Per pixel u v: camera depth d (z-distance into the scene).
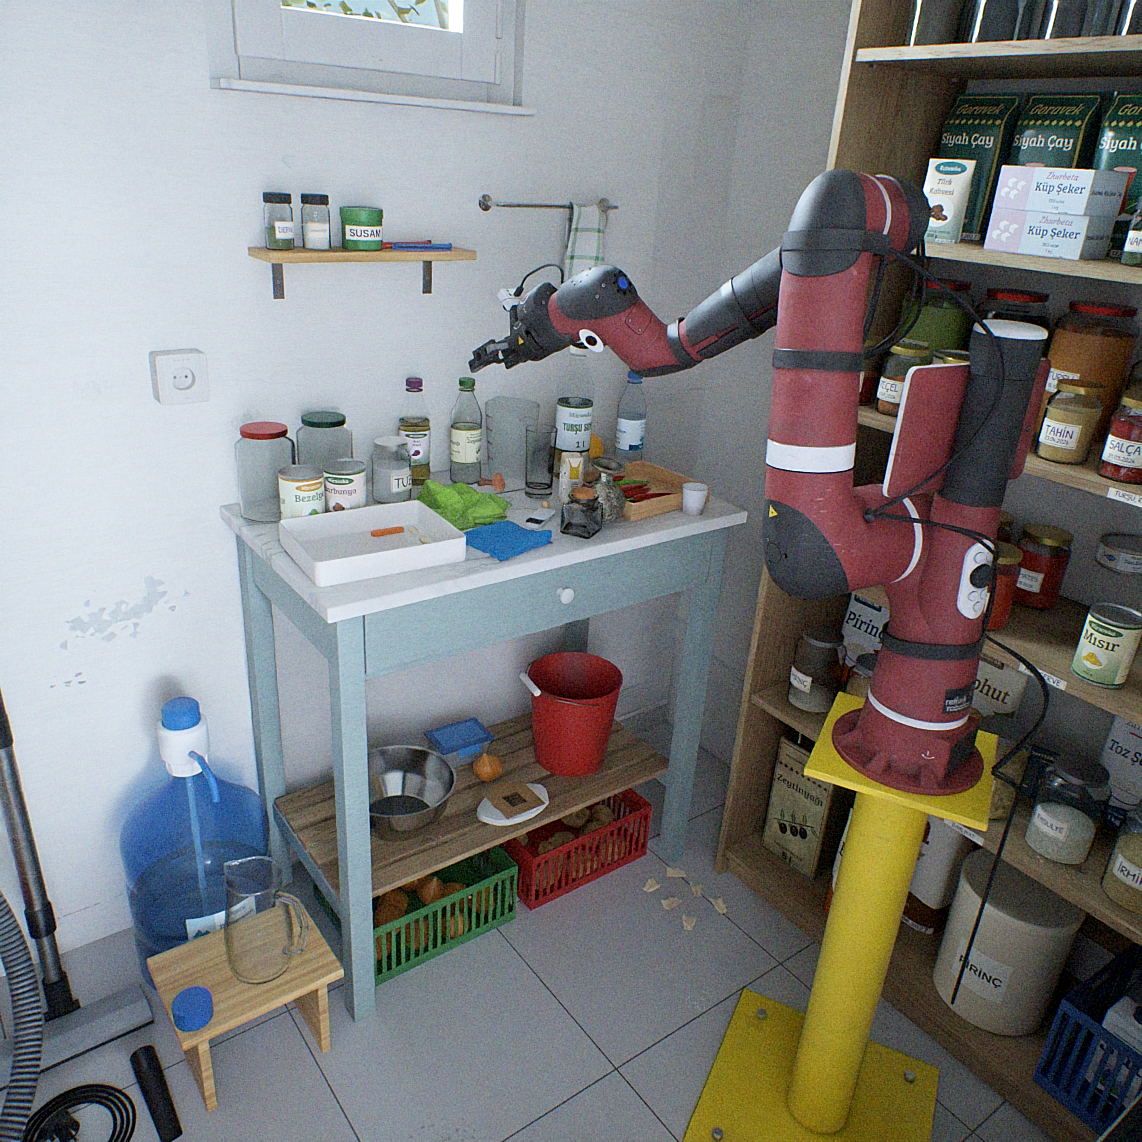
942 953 1.826
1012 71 1.522
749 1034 1.802
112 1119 1.587
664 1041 1.791
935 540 1.209
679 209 2.146
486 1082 1.691
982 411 1.126
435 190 1.782
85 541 1.634
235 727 1.947
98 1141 1.551
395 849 1.872
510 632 1.657
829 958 1.501
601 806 2.334
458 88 1.767
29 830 1.638
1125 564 1.561
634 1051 1.767
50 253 1.448
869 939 1.443
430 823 1.876
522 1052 1.751
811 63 1.970
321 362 1.771
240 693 1.925
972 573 1.198
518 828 1.951
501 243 1.906
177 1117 1.586
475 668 2.286
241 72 1.541
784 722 1.952
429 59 1.694
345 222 1.638
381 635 1.494
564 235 1.988
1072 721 1.796
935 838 1.902
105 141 1.438
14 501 1.545
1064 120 1.487
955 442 1.163
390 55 1.651
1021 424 1.136
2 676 1.634
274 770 1.975
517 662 2.363
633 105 1.973
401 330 1.845
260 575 1.745
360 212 1.622
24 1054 1.393
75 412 1.551
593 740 2.084
